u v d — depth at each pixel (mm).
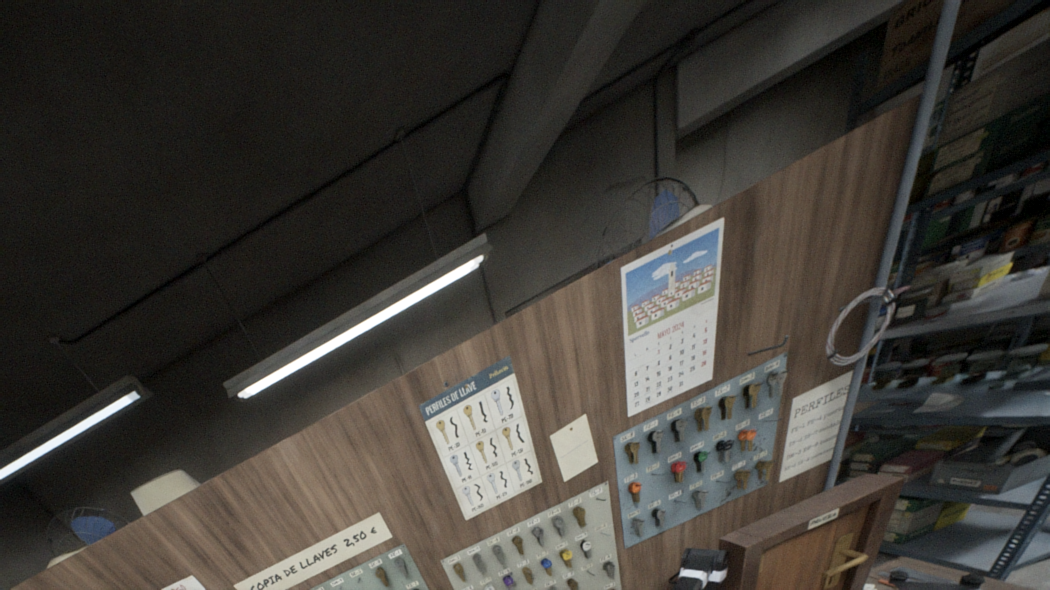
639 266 586
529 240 2176
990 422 1350
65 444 1714
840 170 561
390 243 2088
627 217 2190
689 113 1971
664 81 1913
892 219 599
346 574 808
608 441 737
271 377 1656
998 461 1514
